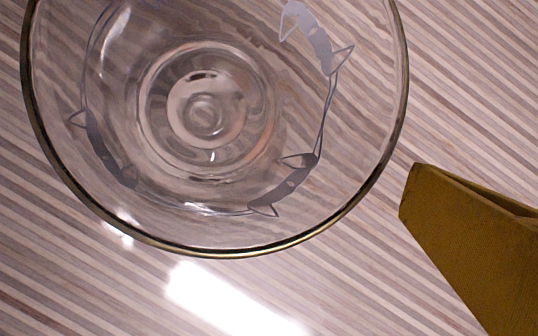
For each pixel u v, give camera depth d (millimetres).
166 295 236
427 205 82
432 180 81
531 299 55
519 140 283
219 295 242
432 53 272
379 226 262
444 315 269
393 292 263
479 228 67
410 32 270
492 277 63
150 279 235
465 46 277
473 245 68
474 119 277
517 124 283
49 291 225
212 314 241
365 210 261
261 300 247
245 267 245
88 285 229
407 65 104
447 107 273
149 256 235
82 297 228
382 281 262
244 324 244
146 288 234
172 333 236
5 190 222
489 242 64
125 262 233
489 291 63
